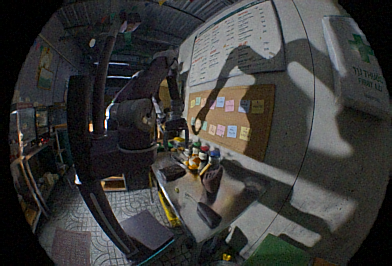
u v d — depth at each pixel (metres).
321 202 0.253
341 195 0.171
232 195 0.463
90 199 0.240
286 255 0.223
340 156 0.210
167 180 0.531
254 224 0.553
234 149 0.690
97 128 0.322
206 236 0.255
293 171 0.402
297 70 0.339
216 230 0.279
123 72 3.988
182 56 1.293
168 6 0.852
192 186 0.511
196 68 1.006
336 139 0.230
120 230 0.348
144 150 0.301
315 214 0.261
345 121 0.186
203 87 0.948
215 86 0.821
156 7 0.855
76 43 0.827
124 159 0.287
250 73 0.554
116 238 0.313
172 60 0.383
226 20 0.603
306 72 0.304
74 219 0.453
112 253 0.396
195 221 0.311
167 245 0.585
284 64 0.375
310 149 0.337
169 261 0.520
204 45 0.874
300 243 0.265
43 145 0.389
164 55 0.354
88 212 0.661
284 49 0.358
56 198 0.466
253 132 0.579
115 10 0.618
